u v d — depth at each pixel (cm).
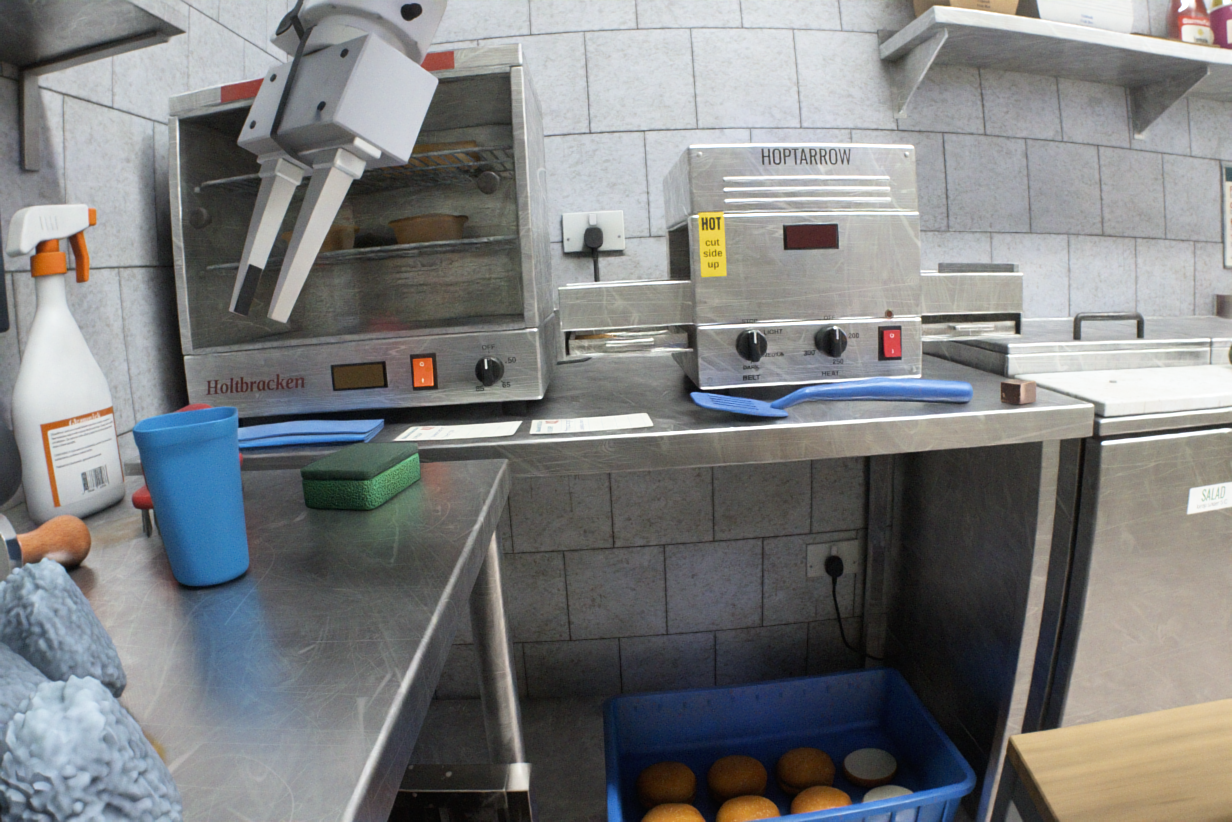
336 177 41.8
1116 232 143.4
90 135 74.5
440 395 89.7
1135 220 142.9
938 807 98.6
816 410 84.8
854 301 90.0
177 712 27.9
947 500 125.2
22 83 60.6
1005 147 140.2
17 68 60.5
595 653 158.2
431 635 36.1
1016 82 137.6
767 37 136.2
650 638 157.8
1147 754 42.0
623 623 157.0
